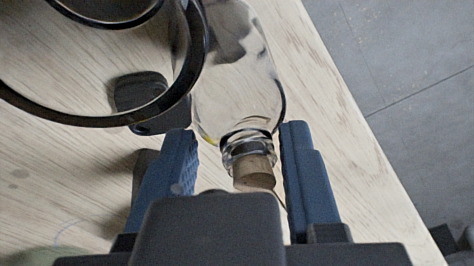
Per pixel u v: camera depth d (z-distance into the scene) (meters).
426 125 1.734
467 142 1.871
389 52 1.398
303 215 0.102
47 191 0.278
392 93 1.555
